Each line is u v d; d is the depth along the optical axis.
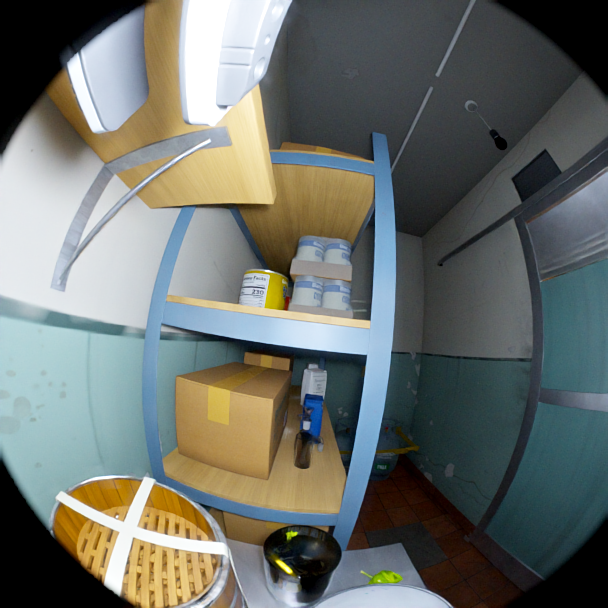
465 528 0.498
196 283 0.454
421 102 0.609
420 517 0.752
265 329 0.282
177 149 0.131
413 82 0.497
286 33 0.275
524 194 0.664
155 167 0.151
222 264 0.590
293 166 0.390
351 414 1.686
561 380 0.405
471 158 0.865
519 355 0.721
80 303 0.131
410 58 0.356
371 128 0.883
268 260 1.016
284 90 0.605
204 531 0.087
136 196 0.195
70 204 0.081
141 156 0.122
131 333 0.241
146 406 0.238
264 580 0.080
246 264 0.818
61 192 0.060
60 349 0.094
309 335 0.285
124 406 0.205
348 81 0.577
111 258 0.180
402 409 1.721
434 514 0.747
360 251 1.959
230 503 0.220
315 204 0.533
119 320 0.212
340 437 1.407
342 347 0.286
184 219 0.301
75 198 0.086
